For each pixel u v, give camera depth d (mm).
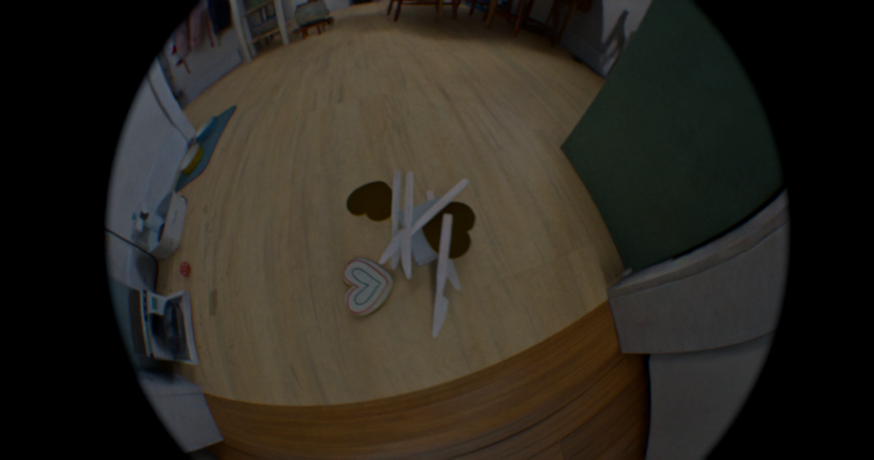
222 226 310
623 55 202
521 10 728
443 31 822
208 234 295
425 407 254
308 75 550
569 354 304
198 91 586
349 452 198
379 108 477
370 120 456
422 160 422
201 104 524
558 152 490
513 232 384
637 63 185
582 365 297
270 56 701
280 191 361
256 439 149
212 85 634
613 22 600
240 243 307
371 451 207
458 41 755
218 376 186
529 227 392
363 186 378
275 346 254
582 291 356
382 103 487
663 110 189
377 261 336
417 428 237
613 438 223
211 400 144
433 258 336
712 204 147
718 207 134
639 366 298
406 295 322
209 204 321
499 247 370
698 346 127
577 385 285
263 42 760
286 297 290
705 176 150
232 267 286
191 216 297
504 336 313
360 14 1073
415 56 630
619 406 260
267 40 810
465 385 276
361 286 307
